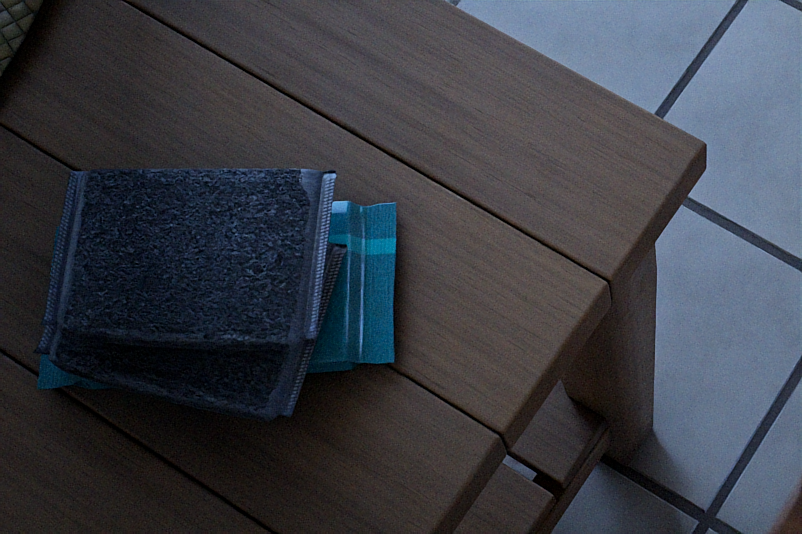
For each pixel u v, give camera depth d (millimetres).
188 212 644
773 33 1255
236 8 738
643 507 1077
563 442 976
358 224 674
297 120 710
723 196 1188
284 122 709
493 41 730
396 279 674
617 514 1075
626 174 698
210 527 624
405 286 673
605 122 710
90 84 718
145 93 716
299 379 629
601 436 996
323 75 721
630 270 696
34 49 727
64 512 627
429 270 676
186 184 651
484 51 727
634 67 1240
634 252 686
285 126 709
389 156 702
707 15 1263
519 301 670
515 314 667
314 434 642
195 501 629
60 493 630
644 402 1016
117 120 710
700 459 1093
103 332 621
